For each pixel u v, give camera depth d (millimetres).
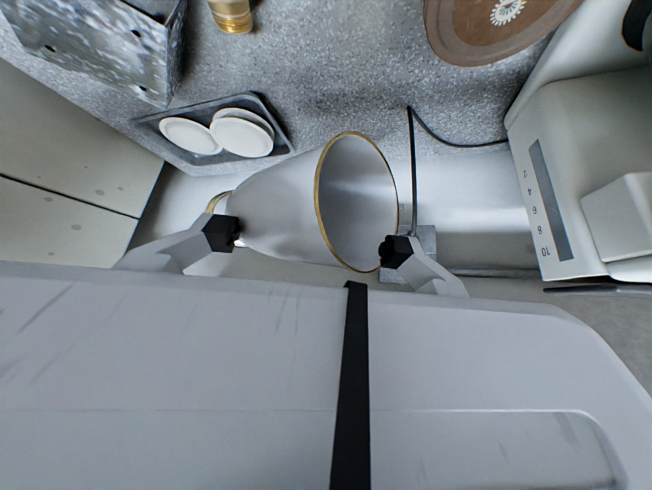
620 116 197
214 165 438
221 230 92
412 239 111
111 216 405
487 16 150
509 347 65
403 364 56
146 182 464
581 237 181
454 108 306
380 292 73
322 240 79
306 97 301
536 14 147
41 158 322
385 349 58
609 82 211
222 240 95
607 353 69
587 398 58
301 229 84
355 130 356
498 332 68
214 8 186
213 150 401
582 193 186
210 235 92
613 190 153
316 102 308
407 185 434
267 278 426
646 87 201
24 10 171
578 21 184
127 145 429
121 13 170
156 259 74
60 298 53
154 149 435
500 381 57
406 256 104
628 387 62
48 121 328
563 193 199
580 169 191
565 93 219
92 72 219
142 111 341
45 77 292
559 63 214
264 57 252
